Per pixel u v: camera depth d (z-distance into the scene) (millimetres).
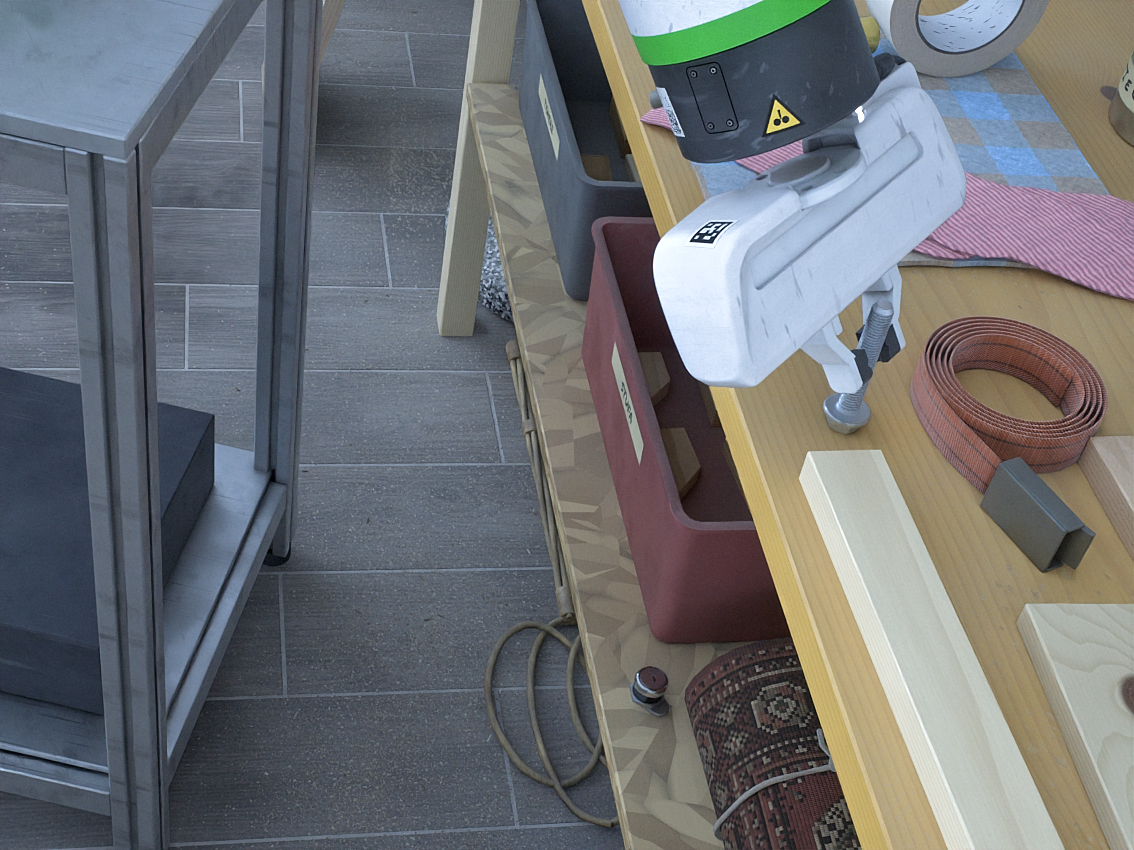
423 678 1763
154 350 1132
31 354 2051
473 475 2002
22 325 2088
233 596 1630
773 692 1184
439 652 1792
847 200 798
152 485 1206
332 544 1887
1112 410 908
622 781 1214
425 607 1837
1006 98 1142
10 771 1450
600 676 1284
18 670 1467
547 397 1519
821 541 800
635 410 1348
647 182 1042
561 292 1638
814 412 871
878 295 839
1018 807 673
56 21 1059
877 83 761
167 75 1030
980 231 998
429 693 1749
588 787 1689
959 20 1165
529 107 1804
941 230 994
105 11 1076
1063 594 796
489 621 1835
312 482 1955
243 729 1682
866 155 801
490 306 2232
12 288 2138
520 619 1843
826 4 729
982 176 1059
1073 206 1036
